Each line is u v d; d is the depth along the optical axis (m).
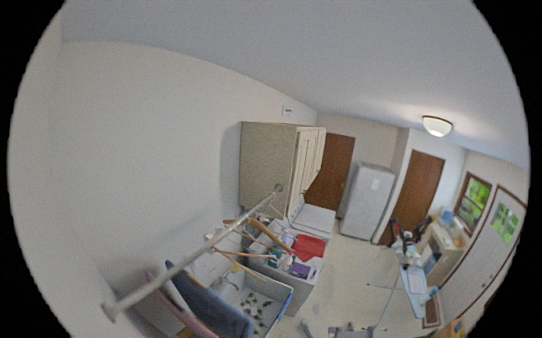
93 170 0.309
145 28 0.247
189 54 0.529
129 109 0.398
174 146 0.626
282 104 1.565
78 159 0.250
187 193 0.744
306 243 1.575
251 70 0.812
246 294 1.253
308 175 1.447
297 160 0.956
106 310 0.114
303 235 1.666
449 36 0.090
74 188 0.238
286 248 0.713
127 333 0.118
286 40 0.419
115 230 0.394
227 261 1.221
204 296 0.420
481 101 0.167
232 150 1.017
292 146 0.913
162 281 0.293
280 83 1.095
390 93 0.713
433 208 1.895
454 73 0.191
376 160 2.942
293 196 1.101
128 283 0.407
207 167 0.845
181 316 0.297
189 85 0.608
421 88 0.446
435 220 1.803
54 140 0.149
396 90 0.623
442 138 1.635
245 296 1.228
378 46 0.306
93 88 0.245
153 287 0.263
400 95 0.675
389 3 0.125
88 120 0.262
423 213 2.023
